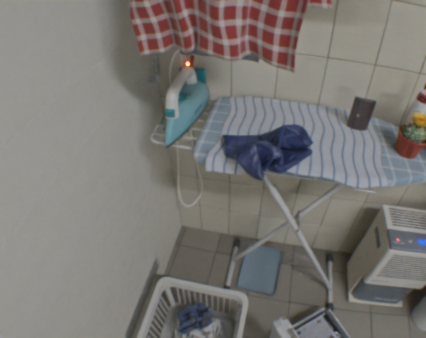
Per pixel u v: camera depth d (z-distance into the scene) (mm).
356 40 788
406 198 1145
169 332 1224
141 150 995
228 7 466
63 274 644
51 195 579
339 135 816
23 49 440
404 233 980
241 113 904
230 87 1003
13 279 485
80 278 717
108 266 864
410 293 1290
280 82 946
